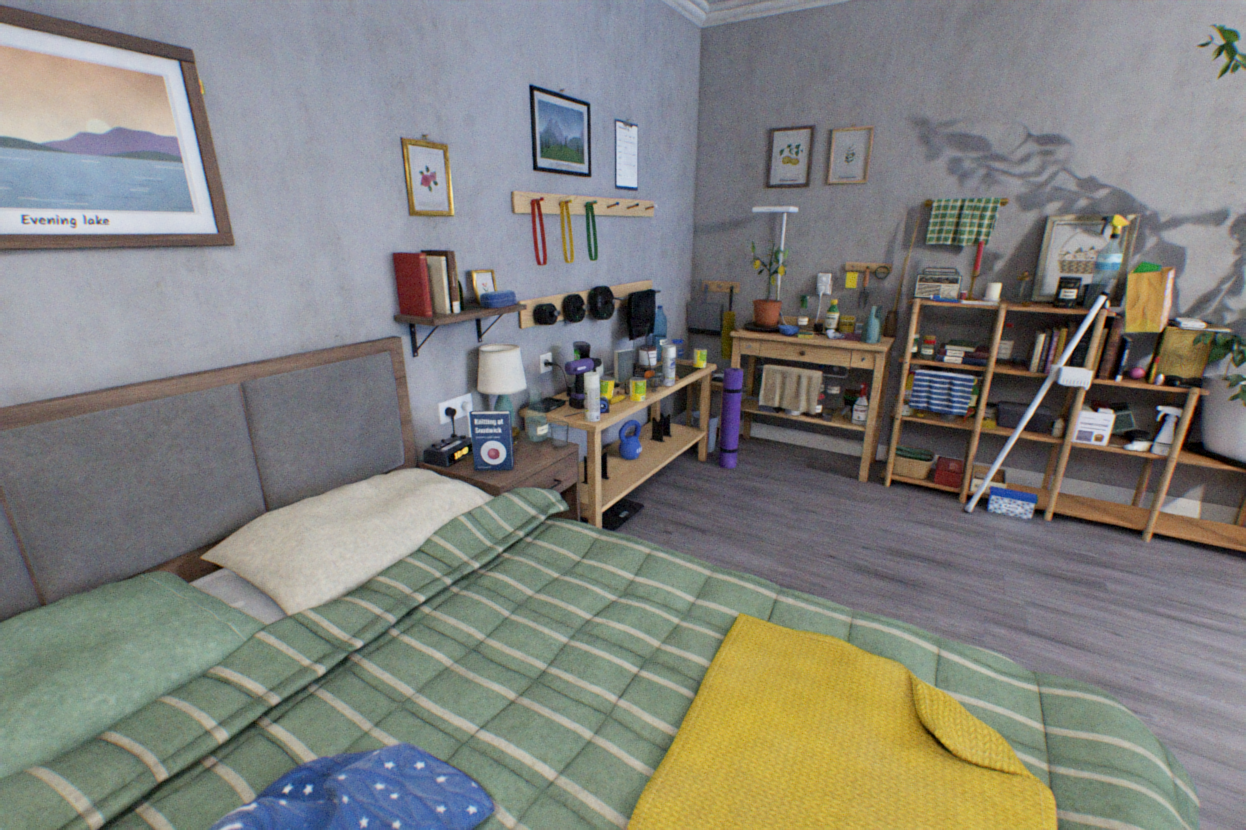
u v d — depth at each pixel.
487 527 1.585
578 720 1.022
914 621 2.154
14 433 1.180
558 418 2.470
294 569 1.315
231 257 1.511
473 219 2.192
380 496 1.637
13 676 1.000
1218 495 2.847
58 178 1.208
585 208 2.755
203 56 1.393
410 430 2.046
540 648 1.192
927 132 3.047
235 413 1.519
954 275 2.962
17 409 1.188
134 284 1.349
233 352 1.552
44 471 1.215
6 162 1.144
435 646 1.197
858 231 3.342
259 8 1.477
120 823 0.856
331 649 1.154
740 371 3.304
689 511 2.964
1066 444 2.761
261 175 1.540
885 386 3.414
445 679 1.112
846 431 3.691
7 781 0.863
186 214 1.404
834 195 3.356
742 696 1.053
